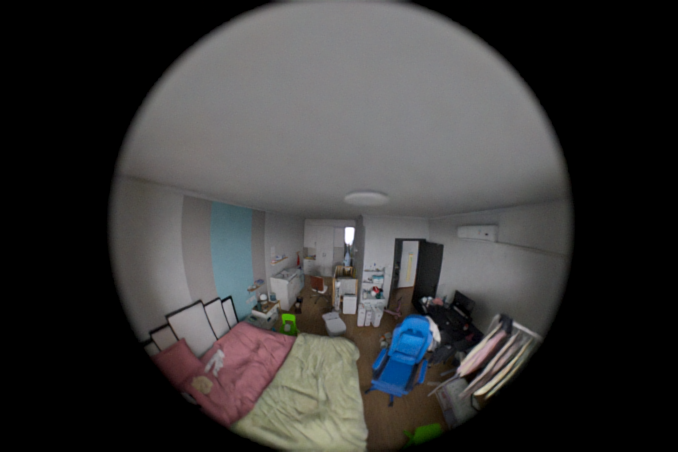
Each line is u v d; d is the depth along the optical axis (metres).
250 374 0.563
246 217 2.038
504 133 0.129
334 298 3.251
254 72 0.115
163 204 0.484
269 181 0.914
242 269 1.882
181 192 0.697
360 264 3.234
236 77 0.105
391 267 3.076
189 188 0.745
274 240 3.121
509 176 0.311
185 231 0.817
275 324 2.136
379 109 0.274
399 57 0.096
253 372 0.613
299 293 3.580
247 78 0.124
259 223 2.464
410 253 4.233
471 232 1.458
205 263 1.102
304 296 3.625
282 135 0.398
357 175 0.814
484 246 1.266
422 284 2.767
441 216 2.474
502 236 0.915
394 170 0.684
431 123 0.275
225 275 1.453
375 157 0.567
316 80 0.182
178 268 0.658
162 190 0.444
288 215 3.835
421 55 0.072
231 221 1.659
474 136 0.238
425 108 0.225
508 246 0.764
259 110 0.249
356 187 1.076
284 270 3.445
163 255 0.473
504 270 0.789
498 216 1.000
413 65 0.106
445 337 1.191
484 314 0.897
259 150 0.476
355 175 0.816
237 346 0.865
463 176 0.553
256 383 0.482
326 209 2.558
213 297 1.118
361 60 0.124
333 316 2.274
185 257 0.789
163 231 0.499
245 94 0.171
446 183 0.724
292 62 0.119
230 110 0.204
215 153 0.398
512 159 0.196
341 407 0.372
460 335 0.911
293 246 4.422
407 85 0.169
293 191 1.240
